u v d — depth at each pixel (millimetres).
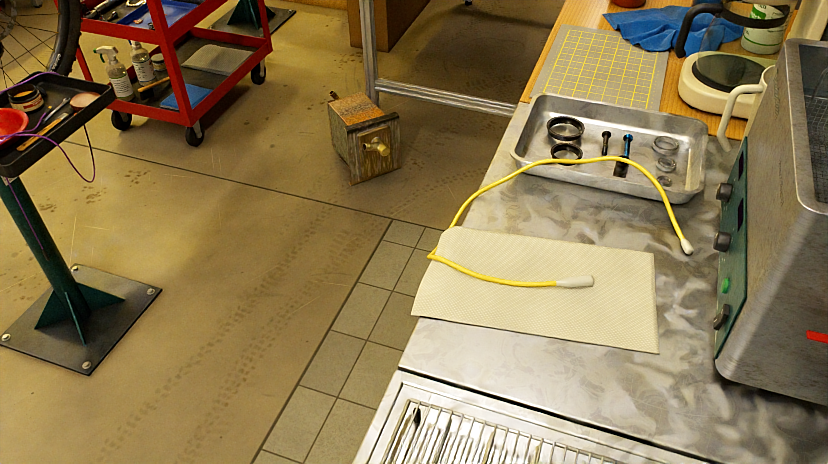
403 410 700
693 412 716
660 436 696
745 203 771
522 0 3559
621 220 942
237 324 1964
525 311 819
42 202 2389
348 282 2080
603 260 881
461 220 2283
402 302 2017
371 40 2424
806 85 803
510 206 968
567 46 1312
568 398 731
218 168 2520
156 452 1667
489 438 699
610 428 705
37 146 1354
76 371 1843
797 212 575
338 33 3313
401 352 1881
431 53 3148
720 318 725
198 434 1702
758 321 660
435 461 680
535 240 911
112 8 2495
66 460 1655
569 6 1451
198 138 2606
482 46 3191
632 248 901
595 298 832
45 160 2575
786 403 722
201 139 2626
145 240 2235
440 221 2281
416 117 2752
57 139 1398
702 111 1142
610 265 874
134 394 1793
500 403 728
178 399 1779
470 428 680
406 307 2002
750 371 707
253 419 1731
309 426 1714
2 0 3664
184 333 1943
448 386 745
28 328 1953
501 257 888
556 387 742
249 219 2304
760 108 826
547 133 1099
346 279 2090
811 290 613
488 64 3064
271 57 3145
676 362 764
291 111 2801
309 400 1771
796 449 683
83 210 2354
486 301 832
